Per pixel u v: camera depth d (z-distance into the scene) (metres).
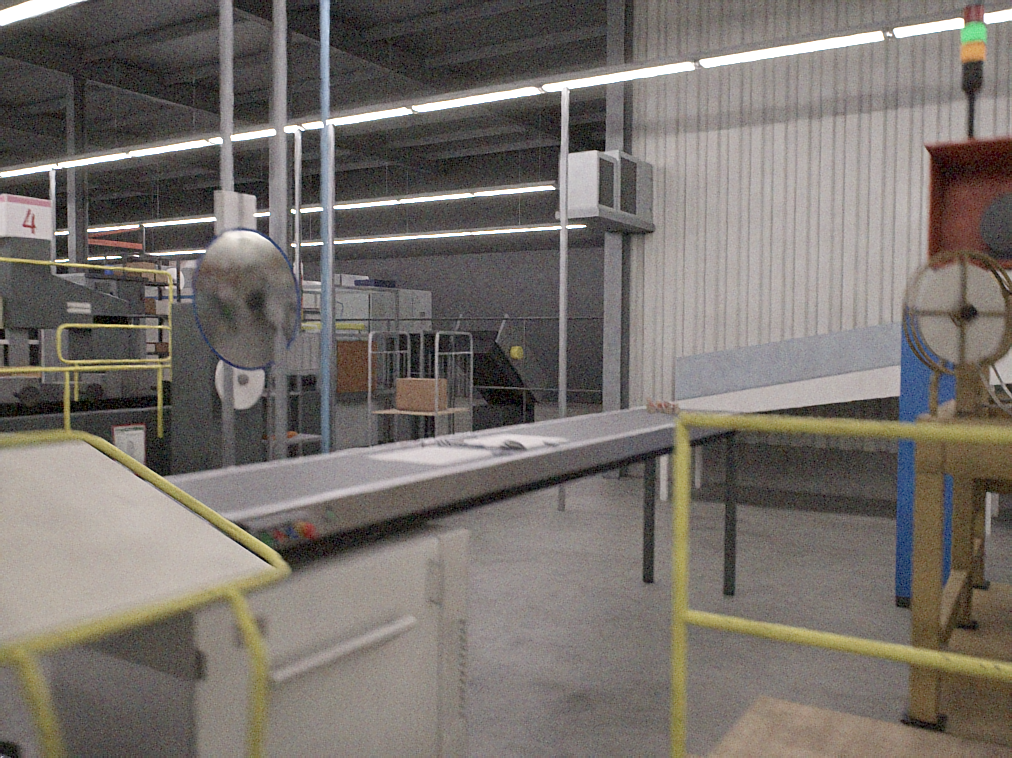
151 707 2.277
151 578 1.549
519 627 5.153
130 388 8.144
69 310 8.374
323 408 5.158
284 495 2.605
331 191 9.966
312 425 10.677
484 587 5.978
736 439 5.794
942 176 3.134
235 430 7.516
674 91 10.405
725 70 10.125
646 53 10.600
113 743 2.363
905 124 9.143
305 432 10.582
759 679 4.385
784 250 9.834
